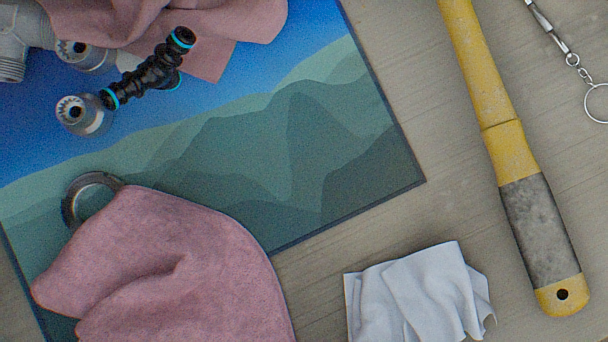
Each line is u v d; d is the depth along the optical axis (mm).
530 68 1024
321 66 1022
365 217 1008
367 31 1028
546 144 1015
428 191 1010
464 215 1008
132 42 989
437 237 1006
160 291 982
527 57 1025
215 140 1014
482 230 1006
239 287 996
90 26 979
